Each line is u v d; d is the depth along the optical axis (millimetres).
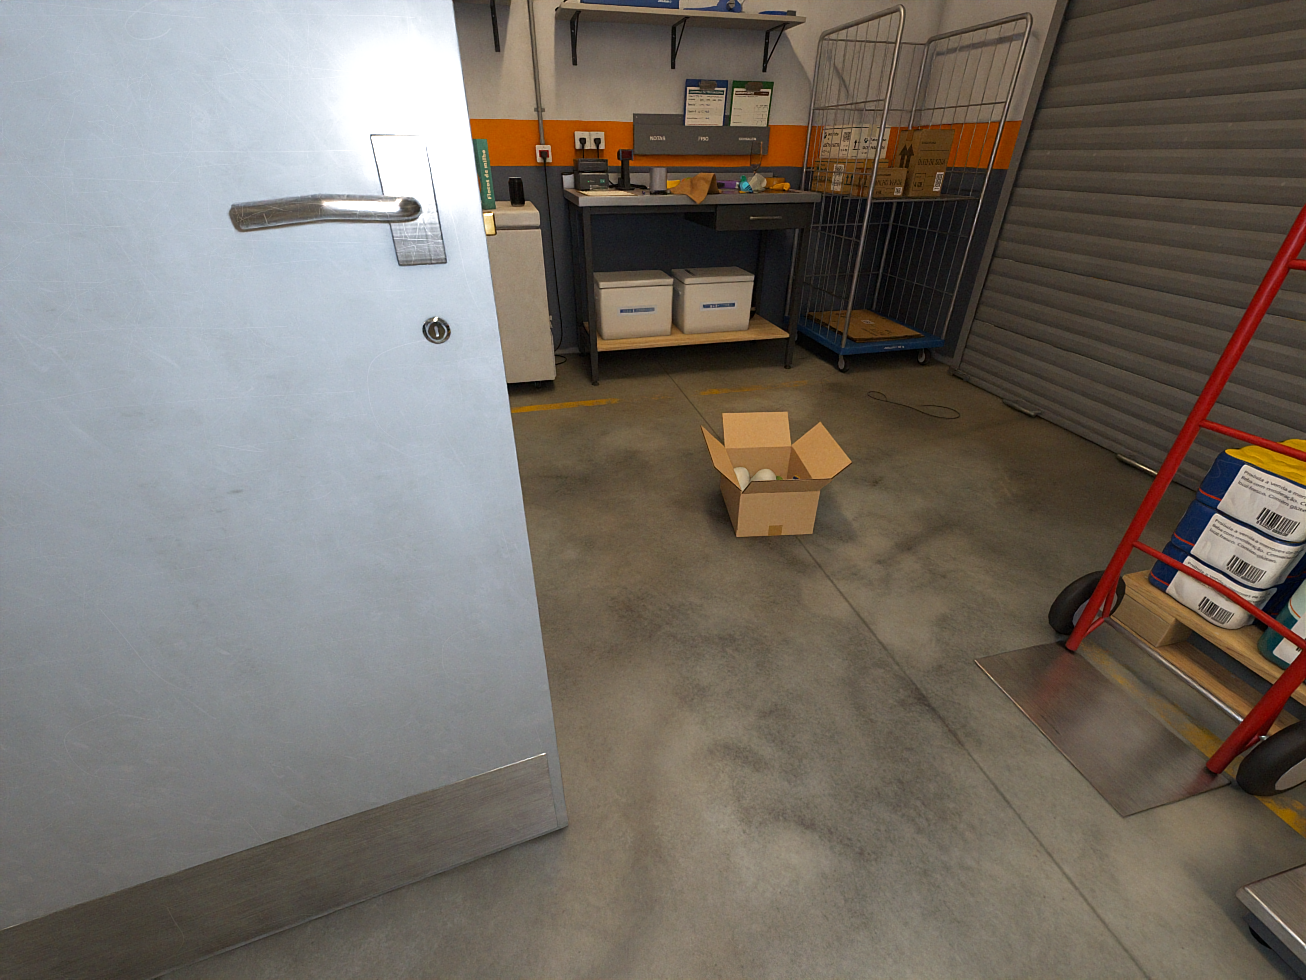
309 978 852
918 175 2743
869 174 2653
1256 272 1855
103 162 408
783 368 3235
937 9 3012
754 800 1085
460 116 467
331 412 544
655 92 2882
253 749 706
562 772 1132
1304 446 1266
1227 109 1884
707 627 1477
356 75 433
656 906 933
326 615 650
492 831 960
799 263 2934
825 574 1663
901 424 2578
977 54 2842
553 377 2851
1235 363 1016
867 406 2758
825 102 3054
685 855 1000
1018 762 1155
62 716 599
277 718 695
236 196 443
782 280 3557
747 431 2015
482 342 562
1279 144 1774
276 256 470
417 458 596
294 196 411
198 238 447
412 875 942
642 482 2120
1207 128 1943
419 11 428
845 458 1745
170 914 792
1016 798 1091
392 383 551
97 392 473
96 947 773
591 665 1367
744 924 912
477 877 969
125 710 621
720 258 3390
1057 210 2486
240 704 667
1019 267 2686
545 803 974
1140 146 2148
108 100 395
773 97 3027
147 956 816
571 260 3186
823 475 1772
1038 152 2545
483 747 851
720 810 1068
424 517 632
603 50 2742
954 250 3138
